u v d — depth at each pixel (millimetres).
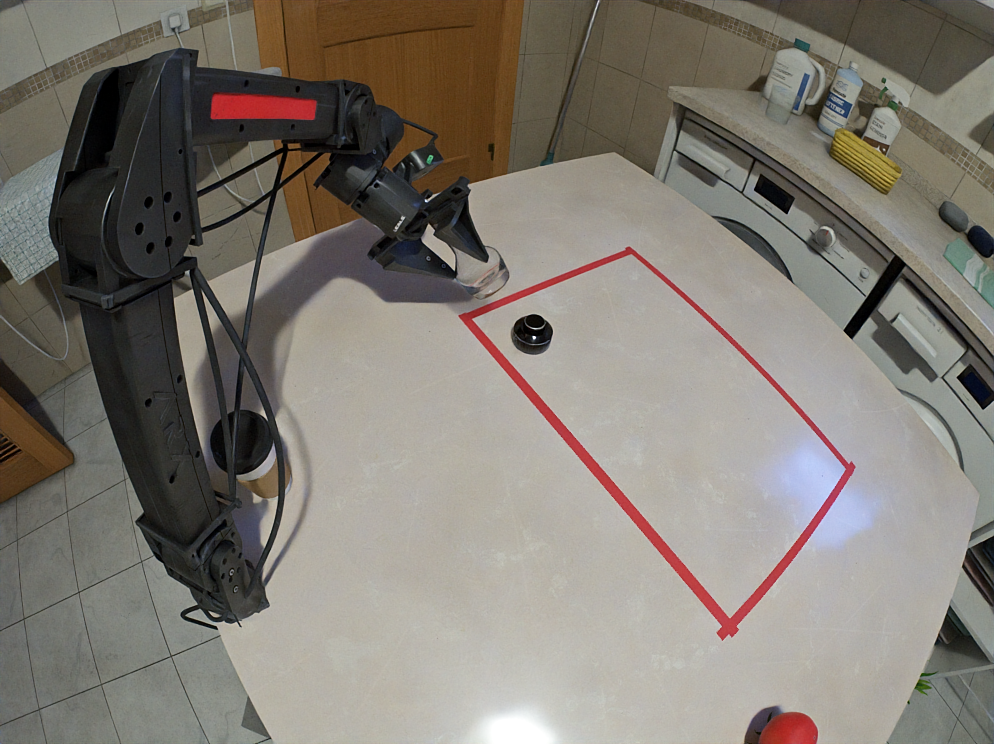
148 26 749
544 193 830
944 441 607
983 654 552
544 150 2115
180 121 160
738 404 557
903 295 629
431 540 430
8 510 895
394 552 418
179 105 155
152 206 163
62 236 151
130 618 826
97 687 669
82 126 143
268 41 1029
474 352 579
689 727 311
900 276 638
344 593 386
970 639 636
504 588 405
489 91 1690
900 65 693
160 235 175
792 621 374
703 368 590
